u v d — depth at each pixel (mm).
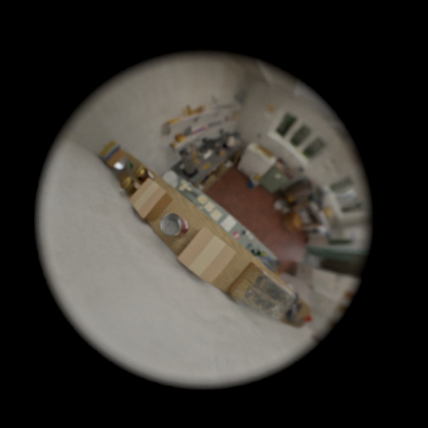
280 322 209
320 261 1523
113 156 321
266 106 657
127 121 325
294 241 1826
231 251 243
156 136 664
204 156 1218
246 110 963
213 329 96
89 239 72
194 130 956
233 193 2119
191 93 412
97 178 186
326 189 876
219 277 297
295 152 1047
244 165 1982
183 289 173
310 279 1010
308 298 596
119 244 132
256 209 2032
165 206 344
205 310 143
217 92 504
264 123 1000
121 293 65
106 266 75
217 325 110
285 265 1696
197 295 183
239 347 62
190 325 87
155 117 470
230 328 112
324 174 733
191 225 340
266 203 2067
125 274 95
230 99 689
